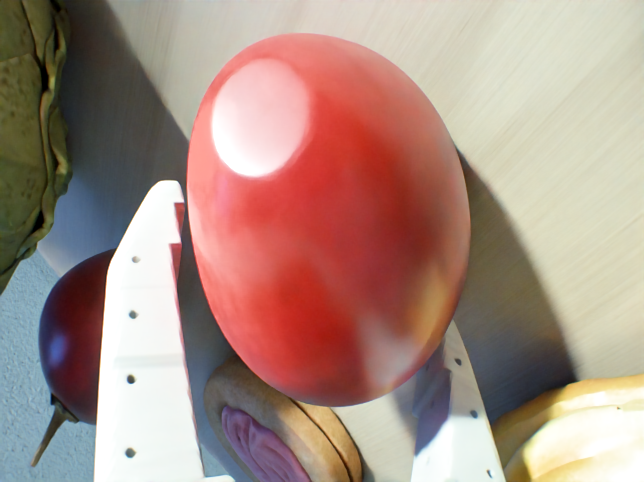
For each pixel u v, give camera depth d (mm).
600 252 96
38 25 124
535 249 105
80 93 177
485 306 122
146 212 95
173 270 88
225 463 300
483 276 117
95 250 244
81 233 244
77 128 192
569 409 102
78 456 434
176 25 131
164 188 102
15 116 116
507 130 95
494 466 85
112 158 187
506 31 85
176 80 143
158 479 63
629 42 73
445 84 98
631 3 70
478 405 93
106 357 74
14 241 131
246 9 116
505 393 133
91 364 171
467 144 102
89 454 439
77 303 174
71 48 165
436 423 94
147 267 86
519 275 111
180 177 167
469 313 126
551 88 86
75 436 439
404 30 97
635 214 87
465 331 130
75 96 180
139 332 78
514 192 101
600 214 92
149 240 90
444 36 93
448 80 97
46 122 134
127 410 69
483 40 89
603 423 90
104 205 212
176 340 79
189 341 233
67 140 202
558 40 81
